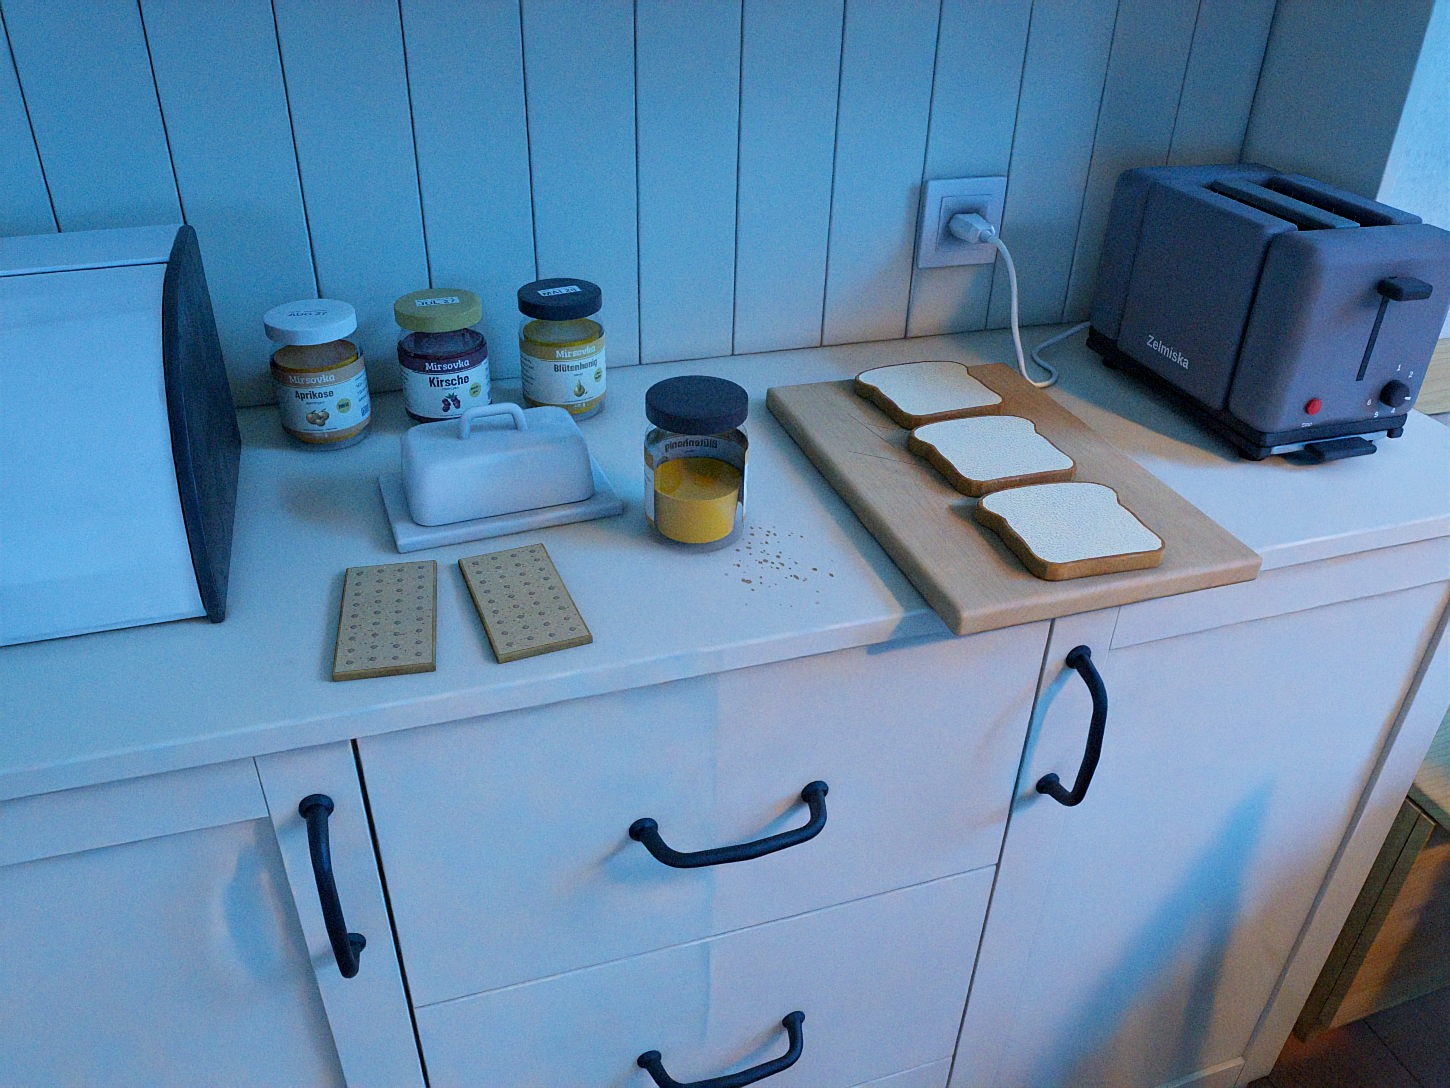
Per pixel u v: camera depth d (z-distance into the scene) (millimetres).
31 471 650
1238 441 928
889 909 916
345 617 703
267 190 888
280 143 873
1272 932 1170
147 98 828
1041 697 838
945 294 1135
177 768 619
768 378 1053
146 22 802
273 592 735
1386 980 1395
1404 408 930
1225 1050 1286
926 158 1053
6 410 653
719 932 862
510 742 700
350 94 871
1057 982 1079
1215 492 885
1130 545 749
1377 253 834
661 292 1039
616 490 863
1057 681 834
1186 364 965
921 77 1010
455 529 787
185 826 656
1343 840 1113
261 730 624
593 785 741
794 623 720
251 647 684
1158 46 1066
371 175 907
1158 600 824
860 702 779
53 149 825
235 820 665
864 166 1037
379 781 684
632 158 967
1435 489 900
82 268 734
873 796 835
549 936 804
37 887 654
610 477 880
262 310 934
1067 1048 1157
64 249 758
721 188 1005
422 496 779
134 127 835
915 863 894
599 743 723
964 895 939
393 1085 837
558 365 927
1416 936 1356
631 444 930
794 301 1087
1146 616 829
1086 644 823
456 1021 821
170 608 692
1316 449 912
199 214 881
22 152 819
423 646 680
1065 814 925
